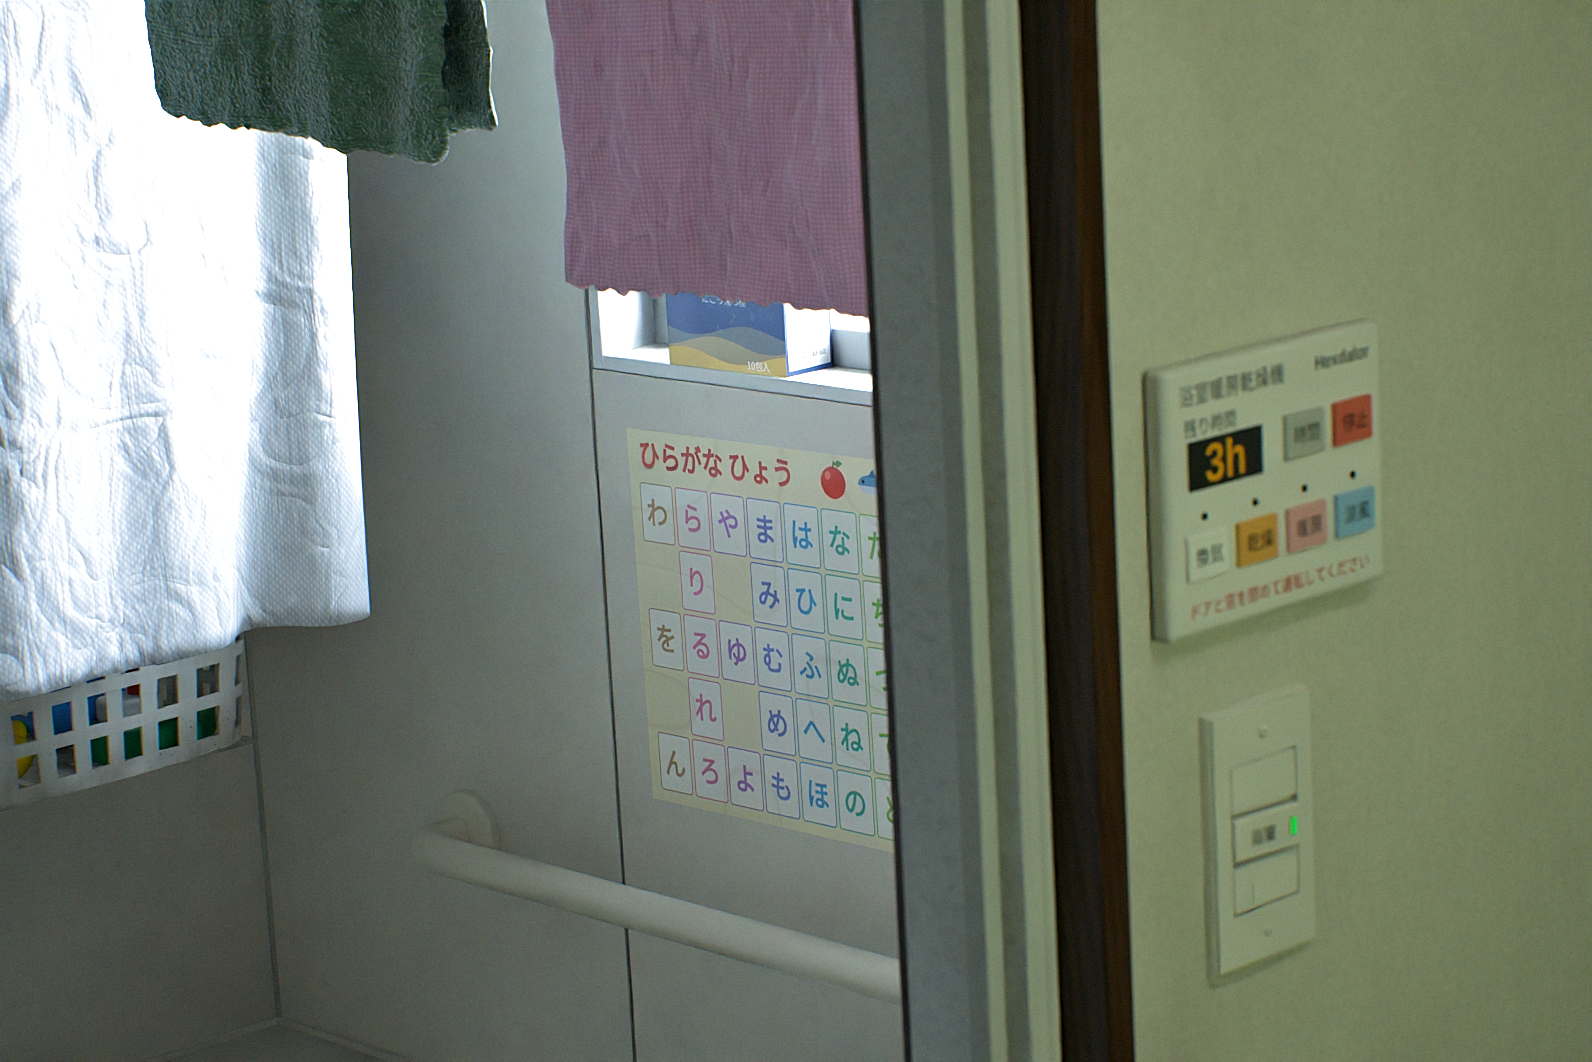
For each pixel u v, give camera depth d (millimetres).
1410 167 1848
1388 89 1830
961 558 1727
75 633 2952
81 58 2893
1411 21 1836
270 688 3553
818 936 3089
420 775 3417
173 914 3544
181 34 2750
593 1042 3315
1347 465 1822
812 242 2339
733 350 3041
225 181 3003
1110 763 1740
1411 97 1843
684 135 2405
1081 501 1713
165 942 3541
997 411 1710
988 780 1749
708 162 2399
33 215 2877
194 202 2981
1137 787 1767
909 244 1730
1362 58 1815
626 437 3141
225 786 3566
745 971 3159
